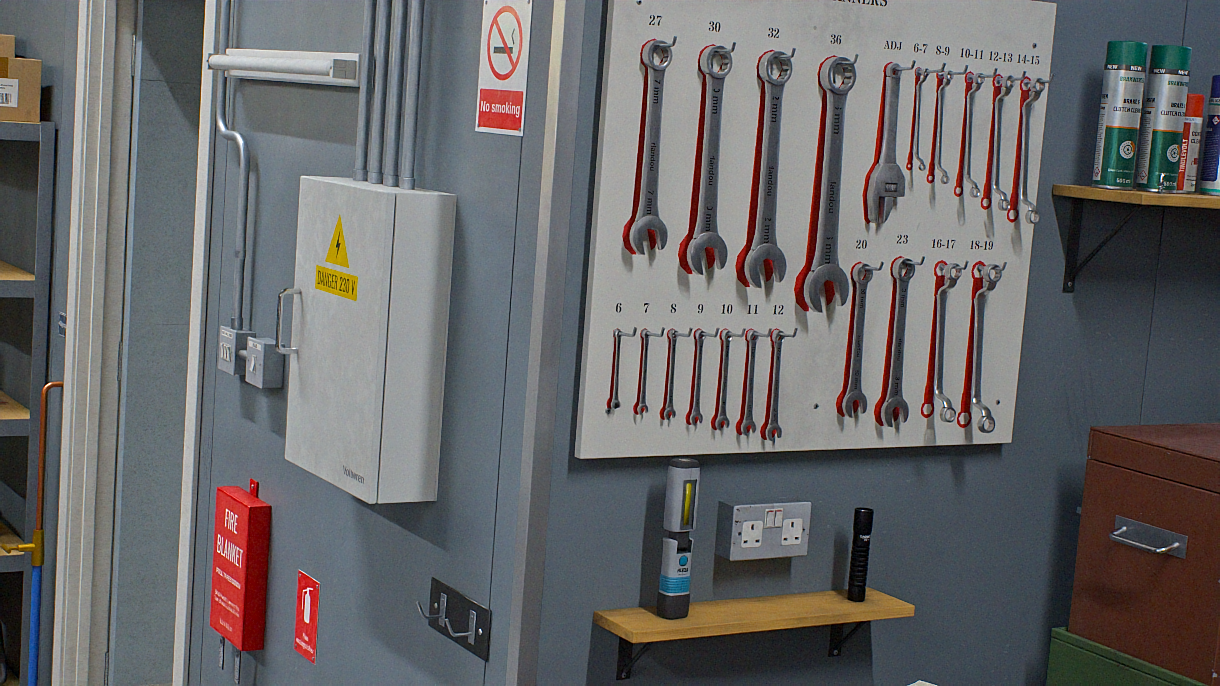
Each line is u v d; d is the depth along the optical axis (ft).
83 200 15.138
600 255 8.748
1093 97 10.340
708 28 8.871
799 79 9.184
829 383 9.555
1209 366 11.136
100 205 15.174
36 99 15.847
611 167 8.709
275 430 11.618
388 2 9.893
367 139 10.162
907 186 9.630
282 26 11.518
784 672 9.807
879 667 10.142
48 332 16.077
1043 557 10.658
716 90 8.873
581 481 8.992
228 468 12.326
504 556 9.078
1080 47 10.237
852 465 9.840
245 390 12.060
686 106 8.872
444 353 9.605
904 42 9.484
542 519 8.902
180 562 13.004
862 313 9.536
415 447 9.598
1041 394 10.465
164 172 15.277
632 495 9.155
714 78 8.861
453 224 9.524
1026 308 10.312
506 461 9.060
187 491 12.879
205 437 12.704
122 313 15.462
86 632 15.631
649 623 8.978
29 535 16.171
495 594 9.156
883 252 9.612
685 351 9.072
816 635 9.882
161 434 15.585
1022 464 10.468
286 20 11.462
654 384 9.008
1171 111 10.025
